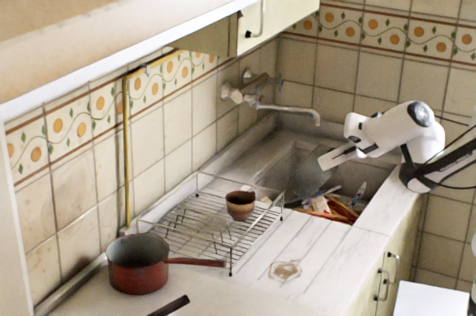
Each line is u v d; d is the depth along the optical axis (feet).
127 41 2.998
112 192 5.907
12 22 2.442
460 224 8.259
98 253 5.932
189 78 6.626
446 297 6.694
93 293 5.585
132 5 2.971
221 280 5.804
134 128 5.985
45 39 2.545
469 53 7.432
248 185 6.754
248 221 6.725
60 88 2.668
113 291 5.617
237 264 6.100
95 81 5.360
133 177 6.152
